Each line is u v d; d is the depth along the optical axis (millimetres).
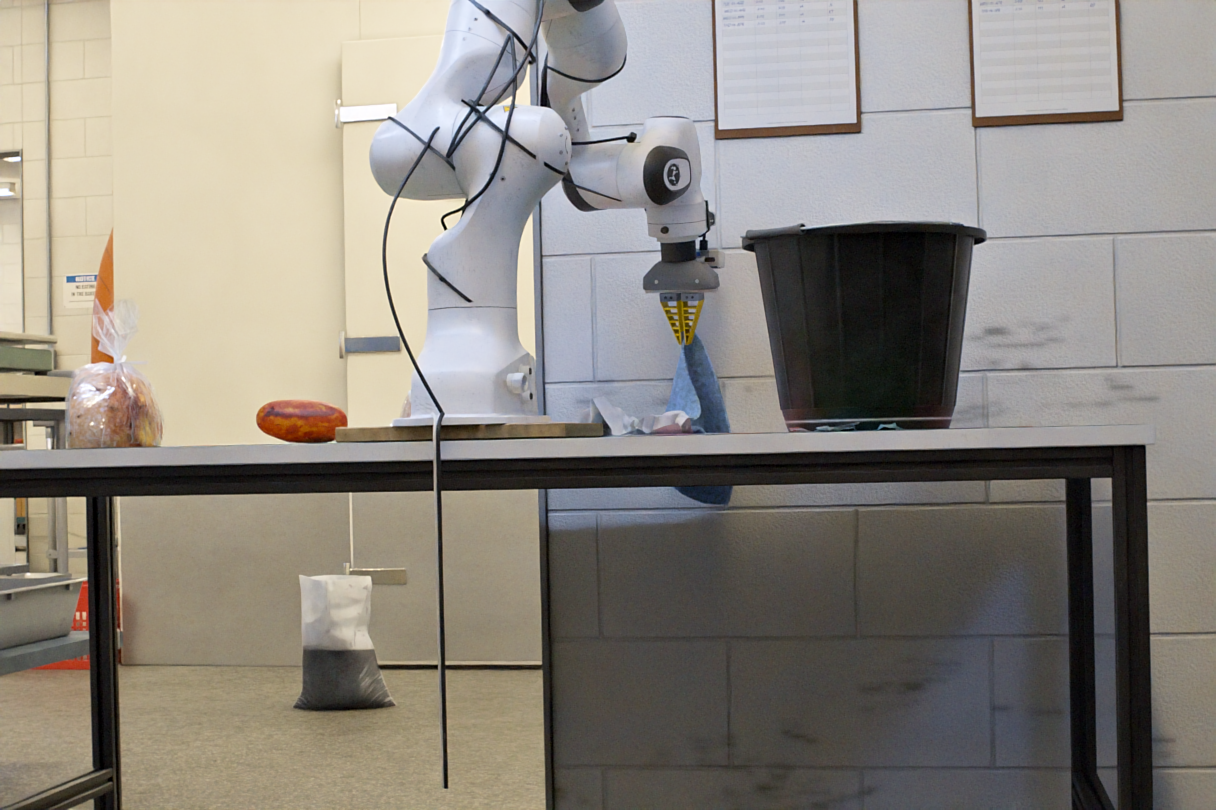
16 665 4141
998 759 3052
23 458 2377
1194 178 3006
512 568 6353
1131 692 2186
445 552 6397
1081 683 2925
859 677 3095
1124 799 2178
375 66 6465
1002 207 3062
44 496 2383
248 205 6629
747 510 3132
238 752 4724
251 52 6634
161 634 6668
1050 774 3037
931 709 3073
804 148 3122
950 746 3067
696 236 3000
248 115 6633
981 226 3068
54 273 10222
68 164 10214
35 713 5482
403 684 6022
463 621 6382
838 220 3110
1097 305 3032
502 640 6357
